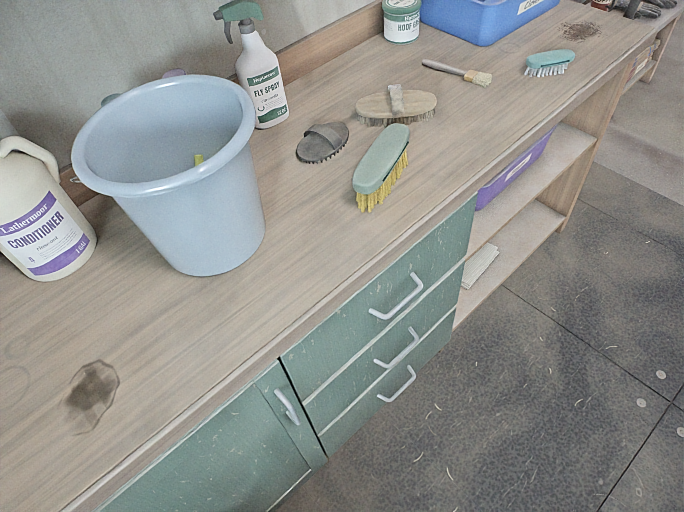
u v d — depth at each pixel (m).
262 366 0.772
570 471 1.395
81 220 0.886
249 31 0.945
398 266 0.946
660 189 2.053
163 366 0.752
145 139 0.822
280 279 0.837
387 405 1.578
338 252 0.862
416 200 0.924
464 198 0.959
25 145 0.764
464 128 1.047
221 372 0.736
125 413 0.708
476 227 1.361
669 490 1.332
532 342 1.667
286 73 1.199
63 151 0.942
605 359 1.600
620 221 1.963
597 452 1.420
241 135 0.664
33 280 0.892
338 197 0.950
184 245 0.758
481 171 0.959
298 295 0.812
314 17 1.185
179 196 0.662
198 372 0.740
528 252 1.775
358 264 0.841
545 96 1.094
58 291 0.869
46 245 0.818
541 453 1.436
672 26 2.287
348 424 1.320
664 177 2.095
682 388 1.510
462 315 1.637
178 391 0.723
